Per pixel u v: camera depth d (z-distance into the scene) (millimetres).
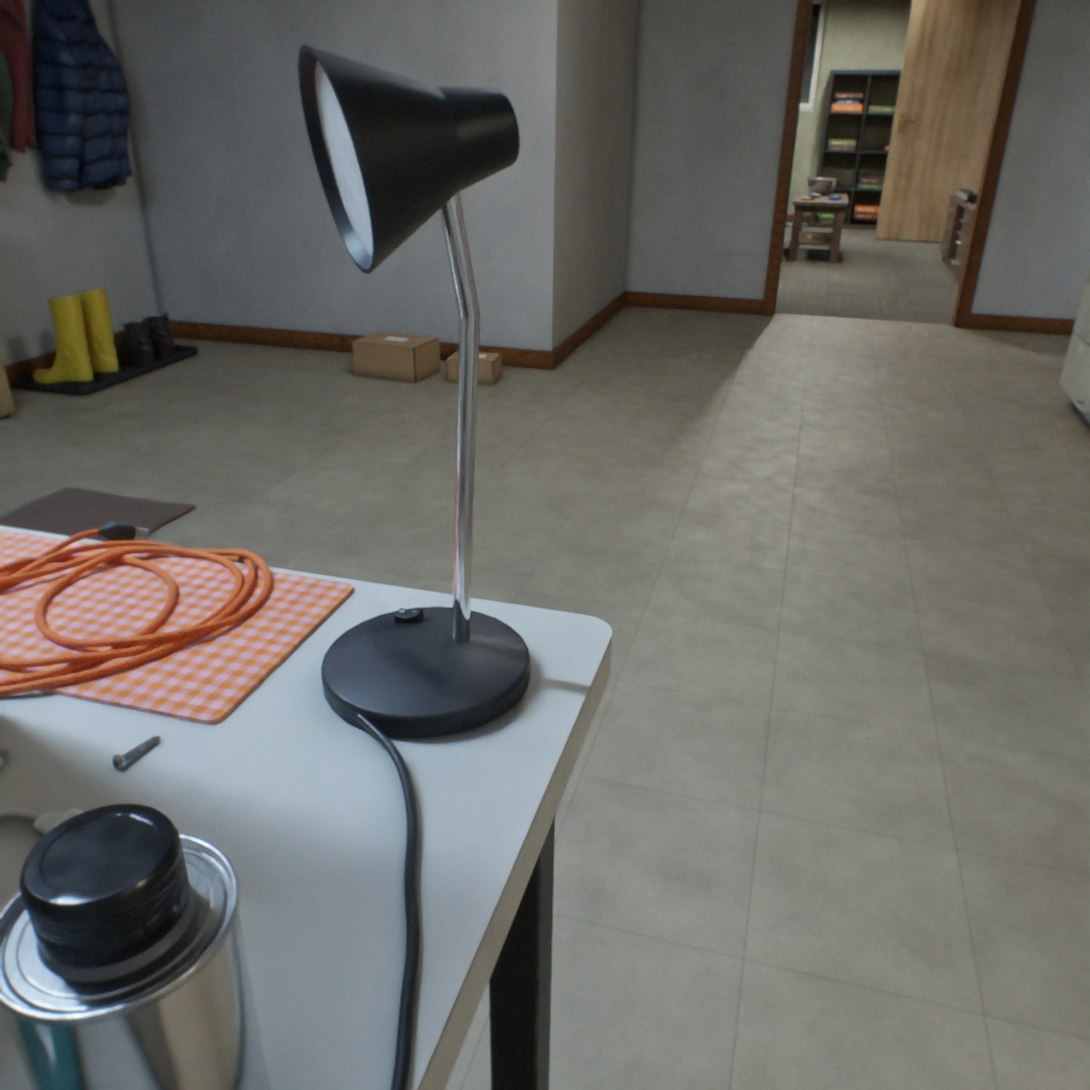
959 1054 1120
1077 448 3209
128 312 4311
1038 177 4661
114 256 4179
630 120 5012
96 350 3738
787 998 1188
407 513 2601
